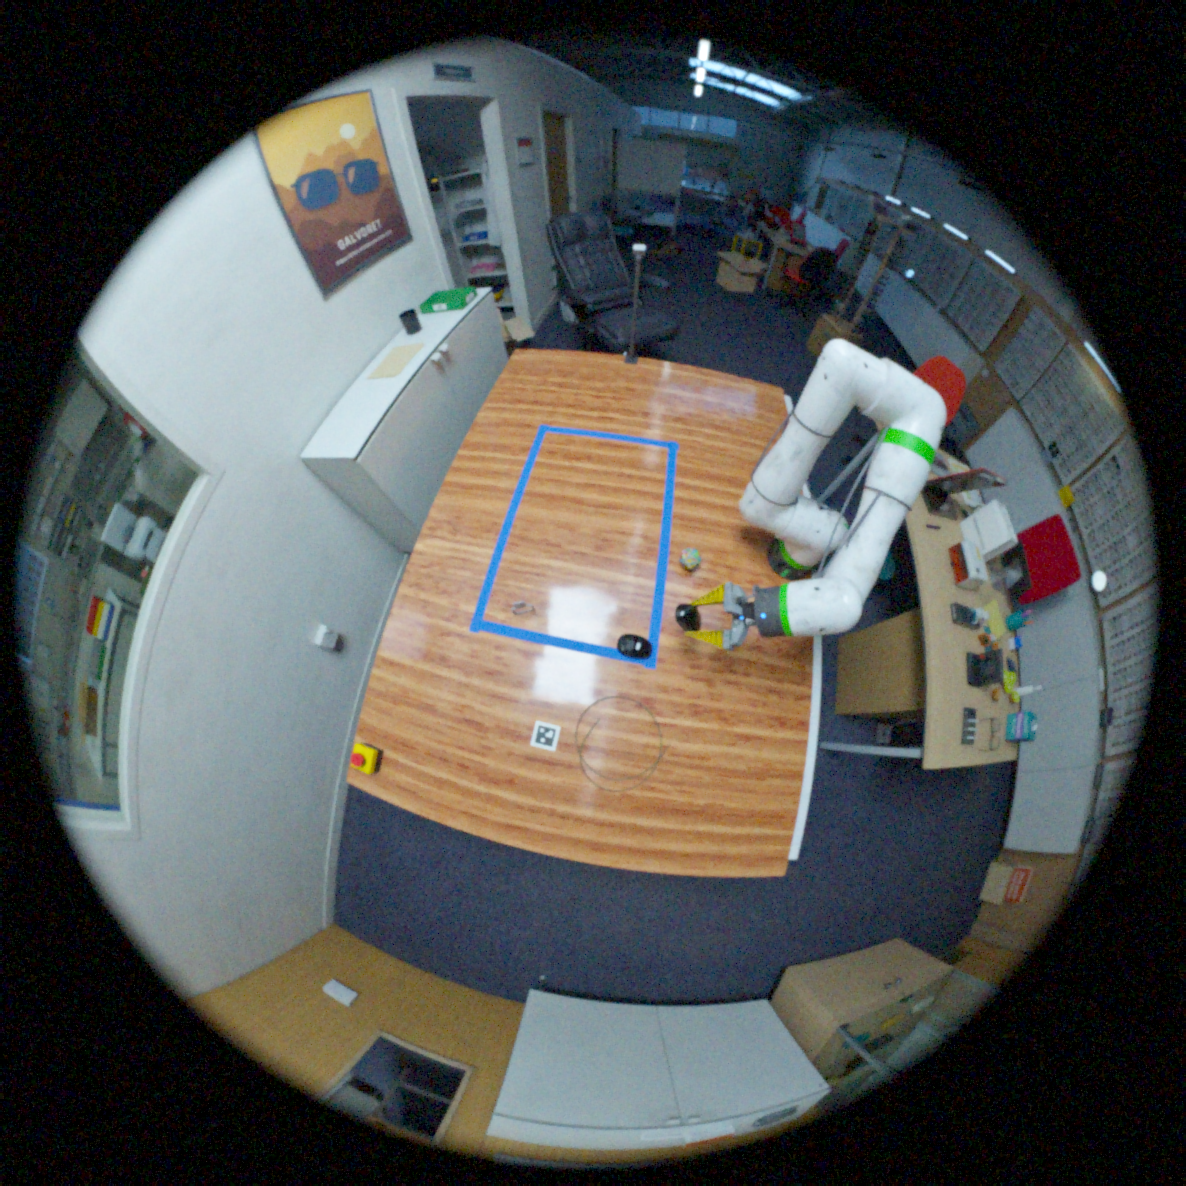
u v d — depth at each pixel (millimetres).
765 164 4278
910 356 2716
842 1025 376
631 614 911
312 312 682
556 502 1037
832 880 1124
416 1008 710
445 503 1051
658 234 3884
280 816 892
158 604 457
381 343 1059
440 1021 678
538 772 778
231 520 678
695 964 1026
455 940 1088
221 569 671
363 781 759
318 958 735
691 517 1010
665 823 726
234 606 736
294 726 1024
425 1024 627
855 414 2180
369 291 863
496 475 1082
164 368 292
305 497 960
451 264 2052
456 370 1229
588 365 1285
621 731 809
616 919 1146
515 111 713
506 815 740
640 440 1121
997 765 1165
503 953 1072
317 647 1144
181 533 510
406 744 799
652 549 975
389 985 793
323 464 905
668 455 1096
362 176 454
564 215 1282
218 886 474
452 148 1094
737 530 993
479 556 980
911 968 520
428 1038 546
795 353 2463
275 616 915
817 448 575
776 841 689
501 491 1058
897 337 2642
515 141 953
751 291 2956
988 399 1595
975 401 1792
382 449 963
